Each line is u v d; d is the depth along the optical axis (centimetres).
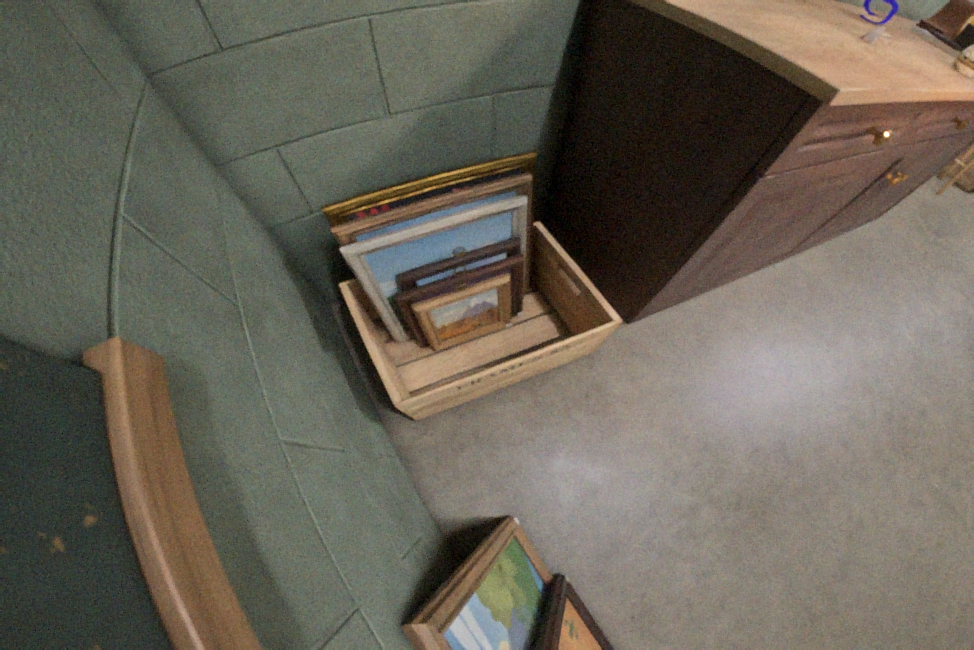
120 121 27.9
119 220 24.5
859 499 85.6
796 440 94.4
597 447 94.1
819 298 116.8
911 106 40.4
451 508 86.7
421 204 70.1
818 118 35.6
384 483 64.8
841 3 59.0
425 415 92.6
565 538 83.7
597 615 74.7
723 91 42.8
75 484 11.2
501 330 108.7
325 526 34.3
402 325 100.0
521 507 87.1
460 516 85.9
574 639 60.0
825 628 69.2
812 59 32.5
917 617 67.0
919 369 104.6
